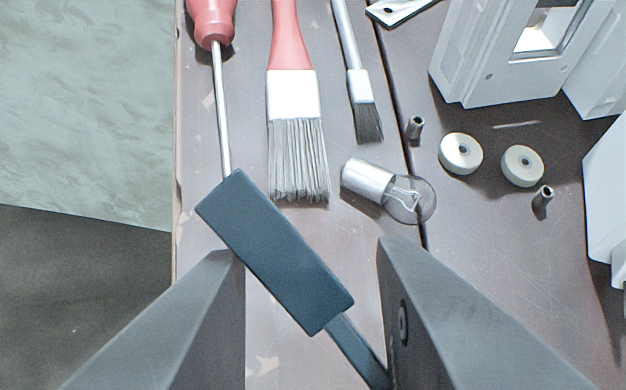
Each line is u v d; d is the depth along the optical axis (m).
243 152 0.246
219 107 0.244
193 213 0.241
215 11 0.243
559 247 0.221
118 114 0.754
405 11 0.255
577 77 0.223
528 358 0.056
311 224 0.234
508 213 0.227
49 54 0.642
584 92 0.223
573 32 0.190
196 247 0.237
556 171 0.230
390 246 0.107
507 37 0.191
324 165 0.230
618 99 0.219
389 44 0.254
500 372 0.054
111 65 0.644
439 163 0.236
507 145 0.235
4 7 0.561
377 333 0.221
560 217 0.225
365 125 0.237
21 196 1.132
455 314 0.070
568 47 0.200
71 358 1.102
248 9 0.268
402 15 0.254
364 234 0.231
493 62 0.207
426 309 0.073
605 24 0.187
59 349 1.109
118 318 1.111
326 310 0.113
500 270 0.222
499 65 0.209
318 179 0.228
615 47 0.189
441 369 0.060
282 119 0.238
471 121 0.240
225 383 0.098
